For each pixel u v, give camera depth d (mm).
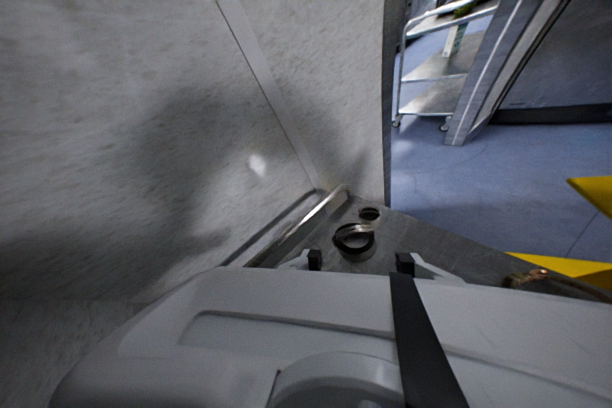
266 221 544
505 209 1184
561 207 1124
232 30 303
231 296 98
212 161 369
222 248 487
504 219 1147
